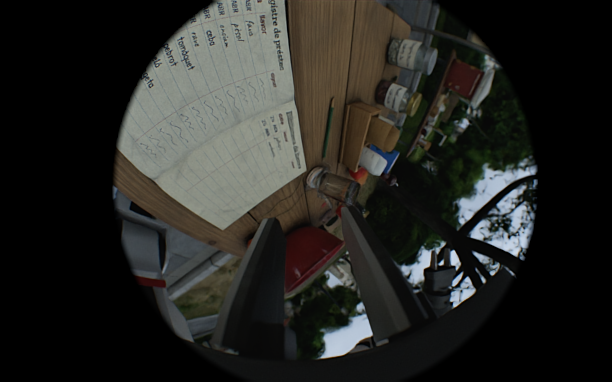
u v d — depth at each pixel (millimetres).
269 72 121
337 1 98
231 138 141
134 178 71
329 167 375
